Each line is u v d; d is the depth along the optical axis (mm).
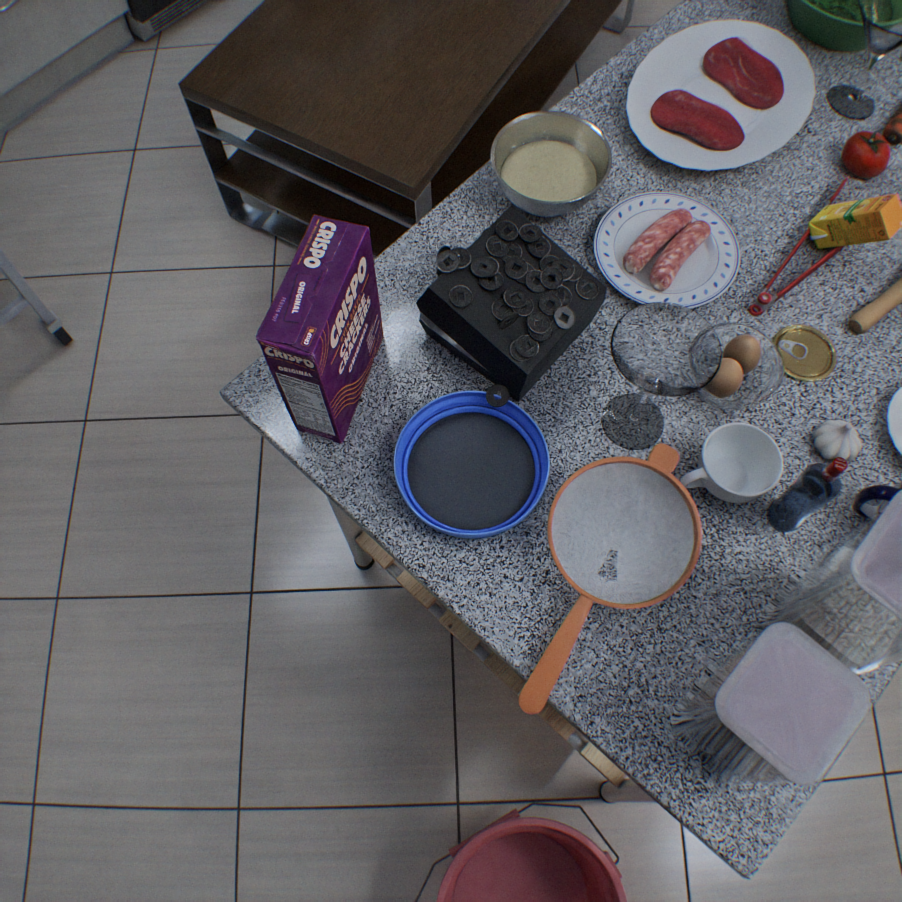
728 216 1085
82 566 1700
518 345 900
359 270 830
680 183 1111
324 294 788
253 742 1546
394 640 1624
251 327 1945
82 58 2292
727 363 906
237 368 1898
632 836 1464
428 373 992
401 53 1706
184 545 1716
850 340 1001
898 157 1130
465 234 1080
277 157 1748
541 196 1062
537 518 910
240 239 2057
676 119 1125
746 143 1121
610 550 893
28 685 1594
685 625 856
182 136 2213
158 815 1490
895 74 1204
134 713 1571
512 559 890
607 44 2337
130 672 1605
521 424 949
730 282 1016
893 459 932
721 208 1091
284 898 1428
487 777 1513
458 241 1076
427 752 1534
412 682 1589
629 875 1435
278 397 981
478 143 1965
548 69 2068
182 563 1699
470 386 983
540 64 2077
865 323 983
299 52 1714
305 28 1747
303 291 789
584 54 2320
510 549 895
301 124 1624
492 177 1121
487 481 924
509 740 1540
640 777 794
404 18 1753
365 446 951
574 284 935
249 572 1689
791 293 1032
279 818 1487
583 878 1429
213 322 1953
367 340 925
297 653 1617
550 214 1045
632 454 941
